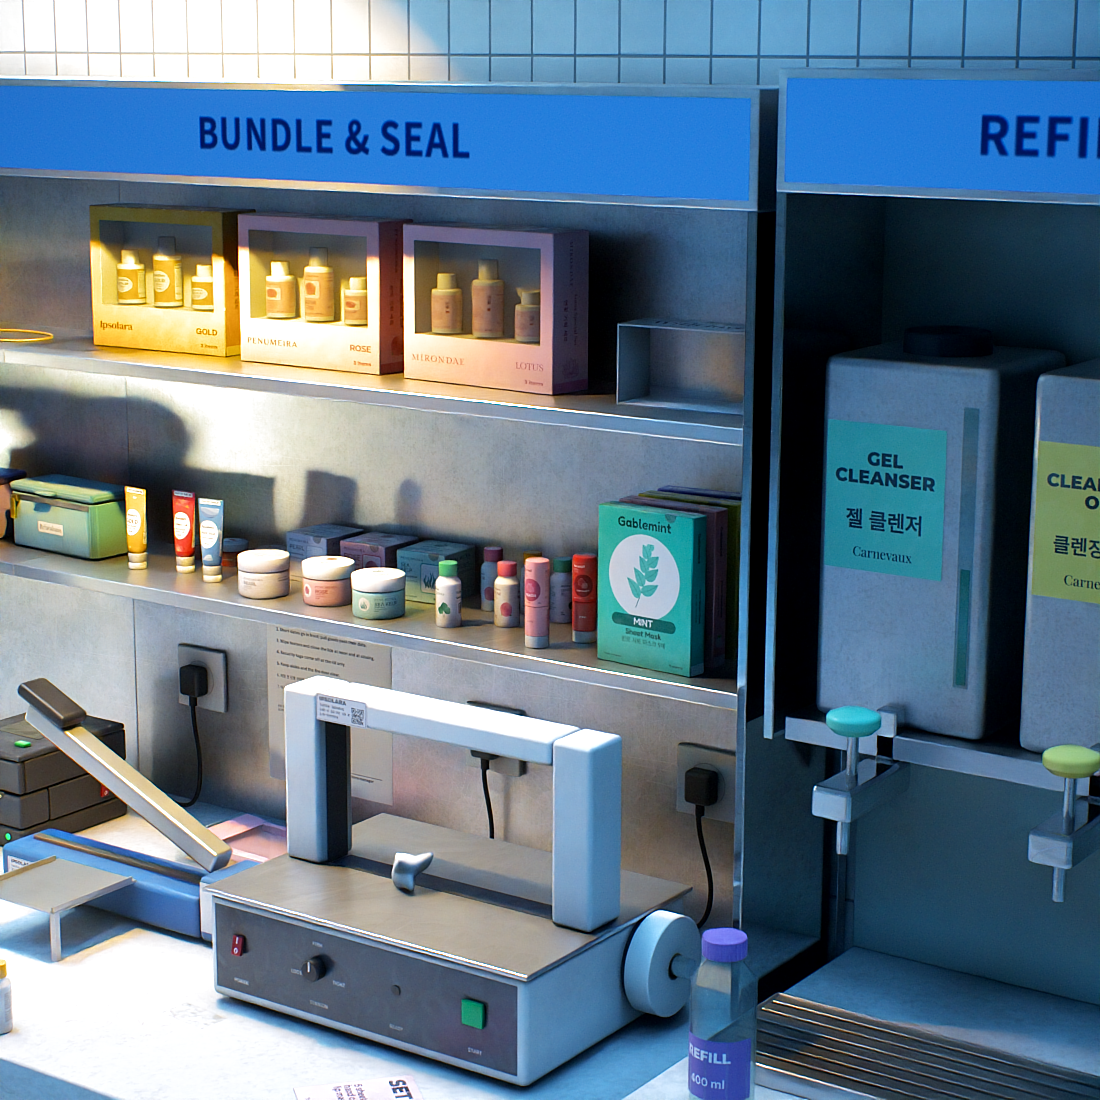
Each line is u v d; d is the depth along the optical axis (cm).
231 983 249.4
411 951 234.0
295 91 259.5
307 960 240.5
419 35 278.2
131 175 276.0
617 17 262.1
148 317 293.1
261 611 276.8
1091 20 231.1
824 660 236.7
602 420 244.2
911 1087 222.3
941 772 252.5
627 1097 224.3
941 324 243.5
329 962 240.5
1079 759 210.8
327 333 275.6
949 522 226.0
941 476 225.6
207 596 282.6
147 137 273.4
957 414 223.6
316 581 277.0
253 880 250.9
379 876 252.4
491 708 285.6
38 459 325.4
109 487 304.9
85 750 276.3
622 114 235.7
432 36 277.2
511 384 260.0
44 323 320.0
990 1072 225.7
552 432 274.3
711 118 229.9
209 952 265.2
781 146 226.1
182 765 319.4
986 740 230.0
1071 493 218.3
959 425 223.7
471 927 237.8
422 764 294.6
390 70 281.6
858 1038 233.3
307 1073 233.8
